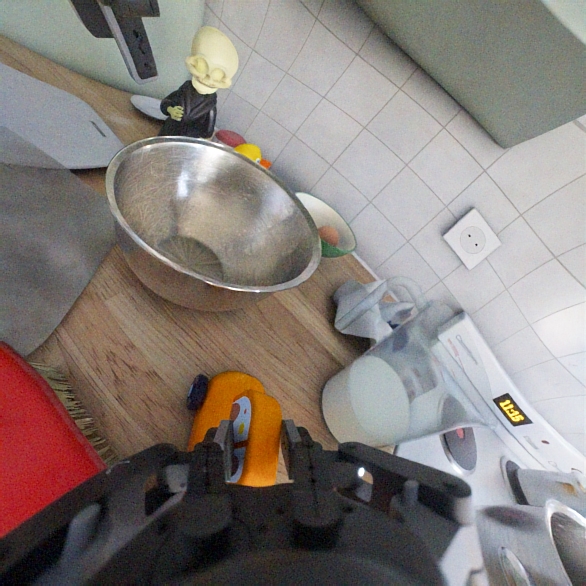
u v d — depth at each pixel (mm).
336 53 351
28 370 97
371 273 520
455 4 193
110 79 385
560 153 289
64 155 222
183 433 175
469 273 427
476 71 226
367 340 383
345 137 425
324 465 78
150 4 127
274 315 305
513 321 413
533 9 158
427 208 418
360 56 339
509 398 437
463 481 63
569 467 444
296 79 402
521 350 424
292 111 440
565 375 402
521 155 305
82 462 90
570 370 395
